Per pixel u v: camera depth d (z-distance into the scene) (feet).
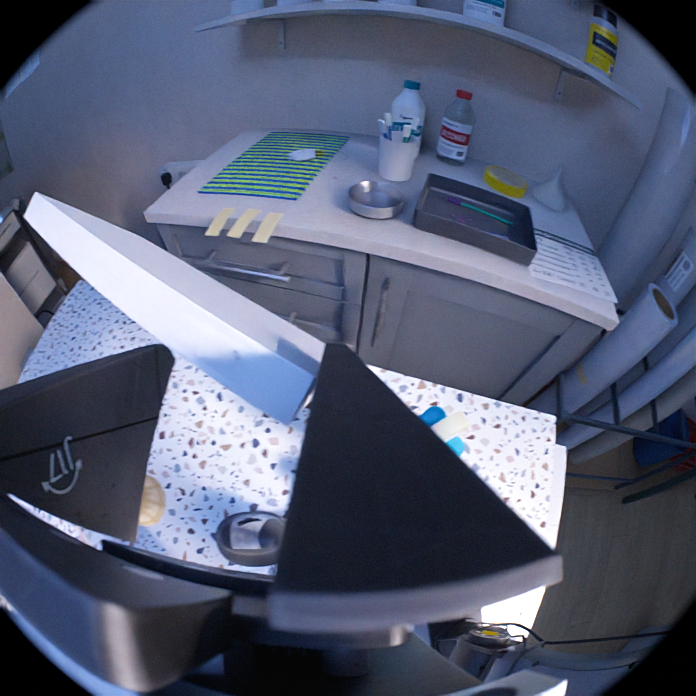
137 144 2.609
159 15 1.104
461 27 1.071
